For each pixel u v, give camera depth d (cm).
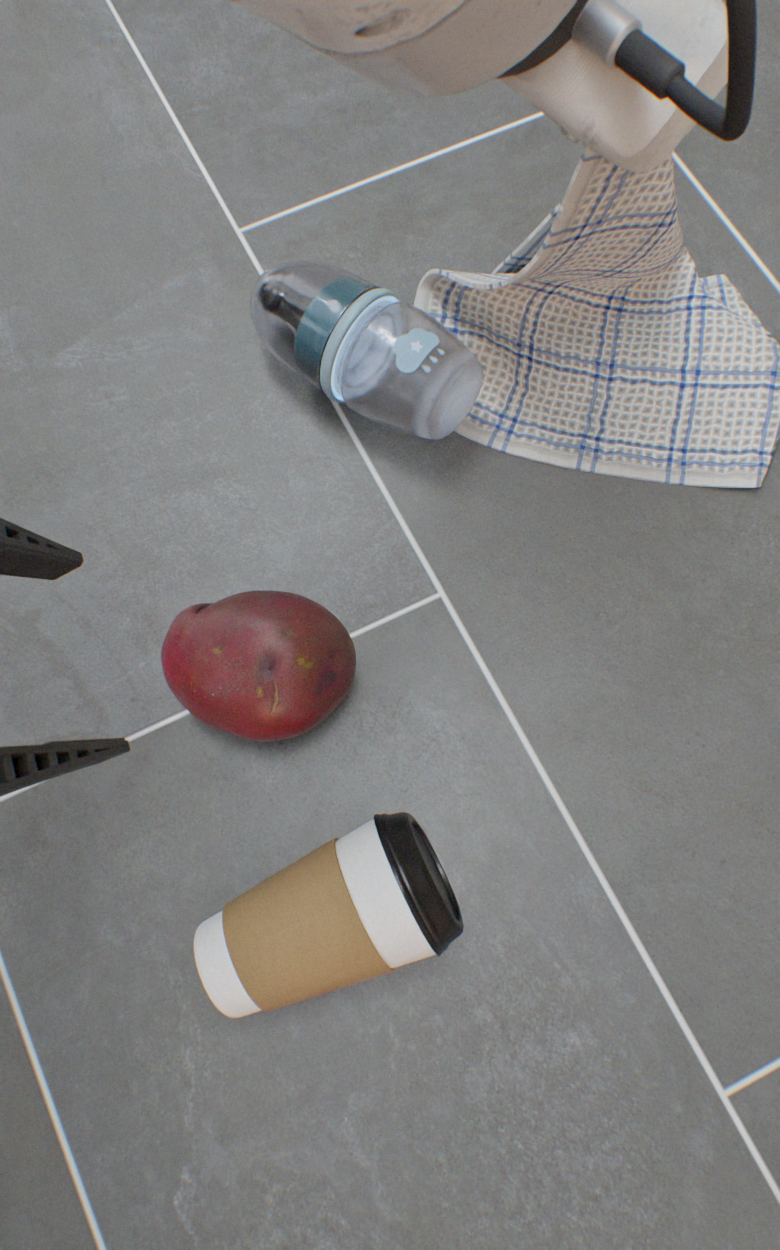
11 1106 35.8
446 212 49.5
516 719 40.5
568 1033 36.4
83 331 47.4
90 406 45.9
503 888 38.2
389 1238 34.2
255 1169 35.0
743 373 44.1
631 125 19.8
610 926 37.7
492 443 44.6
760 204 49.5
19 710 40.9
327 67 53.1
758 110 51.6
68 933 37.8
